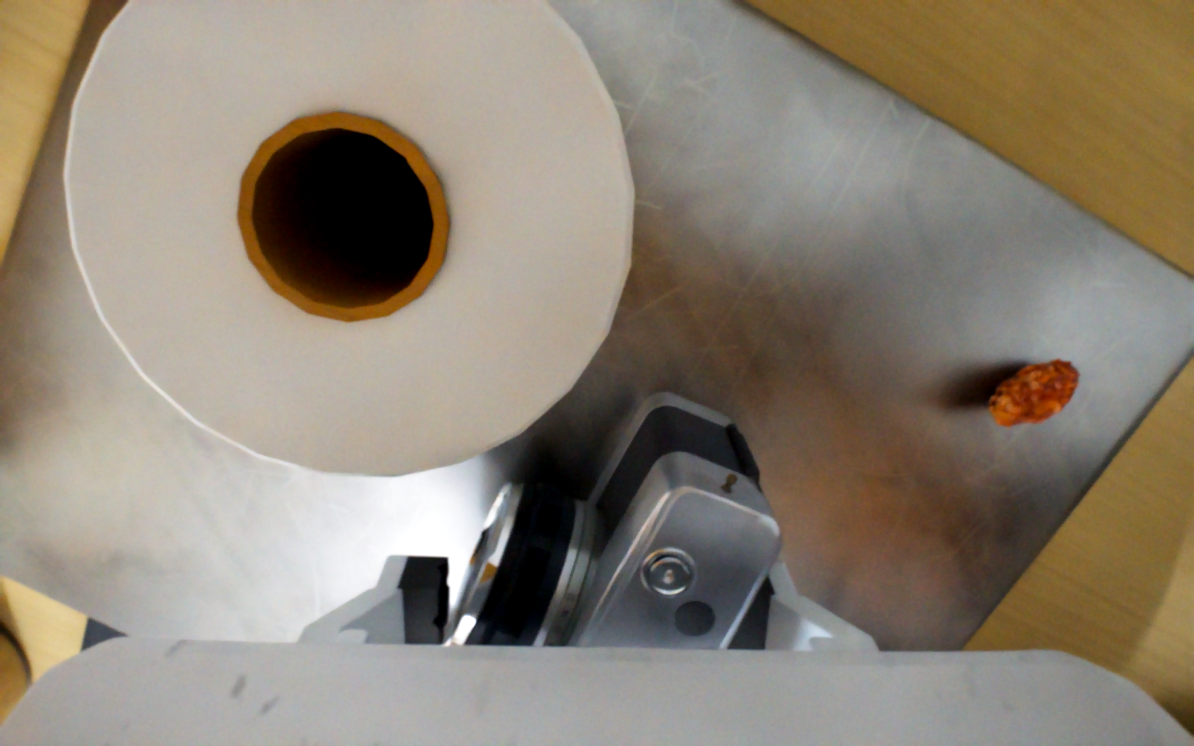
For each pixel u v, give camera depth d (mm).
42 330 231
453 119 113
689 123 211
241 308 122
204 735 137
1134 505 285
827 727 142
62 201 220
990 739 139
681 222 219
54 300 229
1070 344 227
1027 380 219
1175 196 253
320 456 128
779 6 240
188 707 142
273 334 123
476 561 238
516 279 119
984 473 239
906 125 211
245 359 124
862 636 178
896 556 247
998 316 225
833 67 207
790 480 241
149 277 120
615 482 221
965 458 237
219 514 247
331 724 140
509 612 193
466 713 143
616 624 185
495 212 117
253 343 123
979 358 228
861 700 148
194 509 247
